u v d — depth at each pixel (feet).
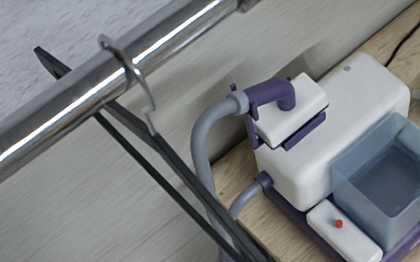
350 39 4.389
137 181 3.764
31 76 2.742
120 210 3.838
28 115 1.146
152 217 4.134
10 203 3.156
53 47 2.722
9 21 2.496
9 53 2.591
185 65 3.382
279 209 4.052
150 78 3.261
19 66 2.666
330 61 4.397
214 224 3.168
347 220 3.614
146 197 3.938
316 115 3.252
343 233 3.582
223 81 3.704
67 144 3.160
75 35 2.761
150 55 1.215
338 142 3.468
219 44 3.462
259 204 4.069
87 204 3.581
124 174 3.634
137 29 1.213
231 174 4.156
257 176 3.646
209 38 3.373
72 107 1.169
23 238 3.395
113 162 3.497
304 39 3.999
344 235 3.577
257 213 4.046
